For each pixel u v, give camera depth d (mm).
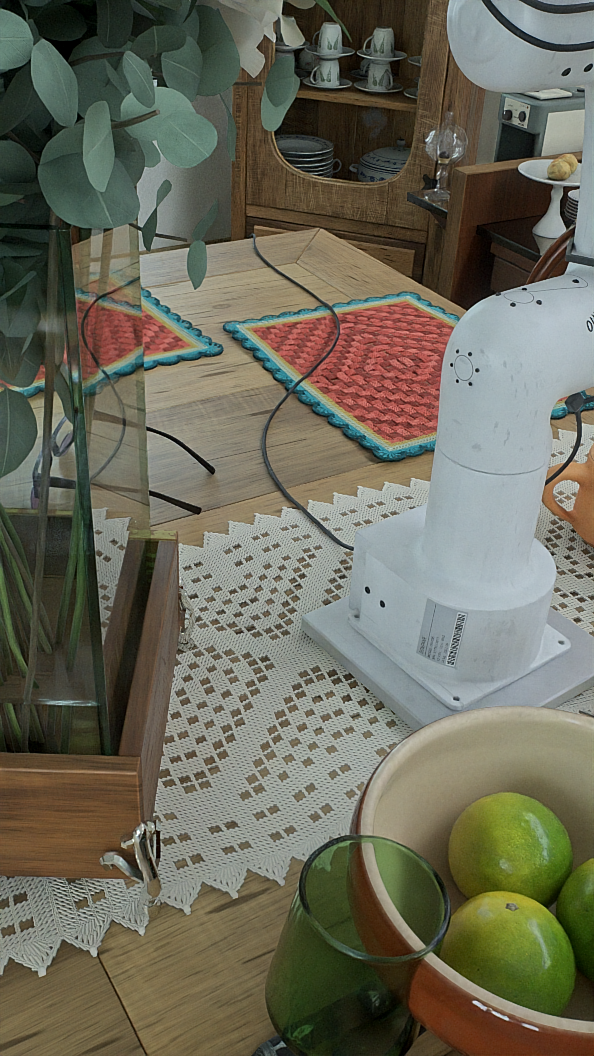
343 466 1076
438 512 744
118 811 586
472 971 533
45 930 615
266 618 863
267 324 1356
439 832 643
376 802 571
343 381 1232
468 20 584
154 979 595
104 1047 562
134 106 379
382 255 3280
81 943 609
